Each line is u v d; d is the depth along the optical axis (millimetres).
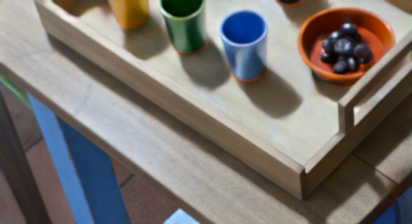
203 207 1317
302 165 1332
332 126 1361
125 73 1394
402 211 2024
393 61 1305
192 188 1331
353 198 1314
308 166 1288
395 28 1439
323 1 1469
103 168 1705
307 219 1302
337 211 1306
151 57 1431
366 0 1466
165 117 1389
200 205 1318
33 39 1466
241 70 1381
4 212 2425
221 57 1426
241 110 1380
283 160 1279
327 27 1431
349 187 1323
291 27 1447
